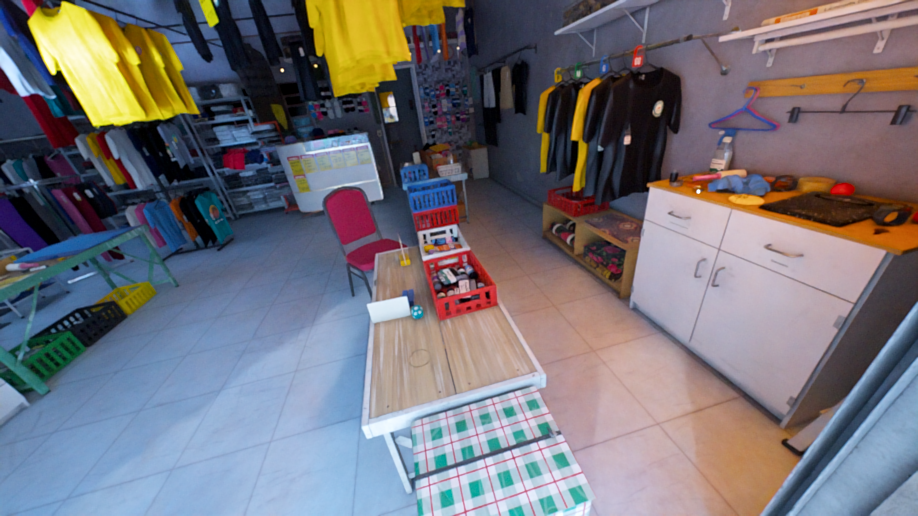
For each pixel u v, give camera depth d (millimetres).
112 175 3451
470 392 918
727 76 1489
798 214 1029
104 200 3722
